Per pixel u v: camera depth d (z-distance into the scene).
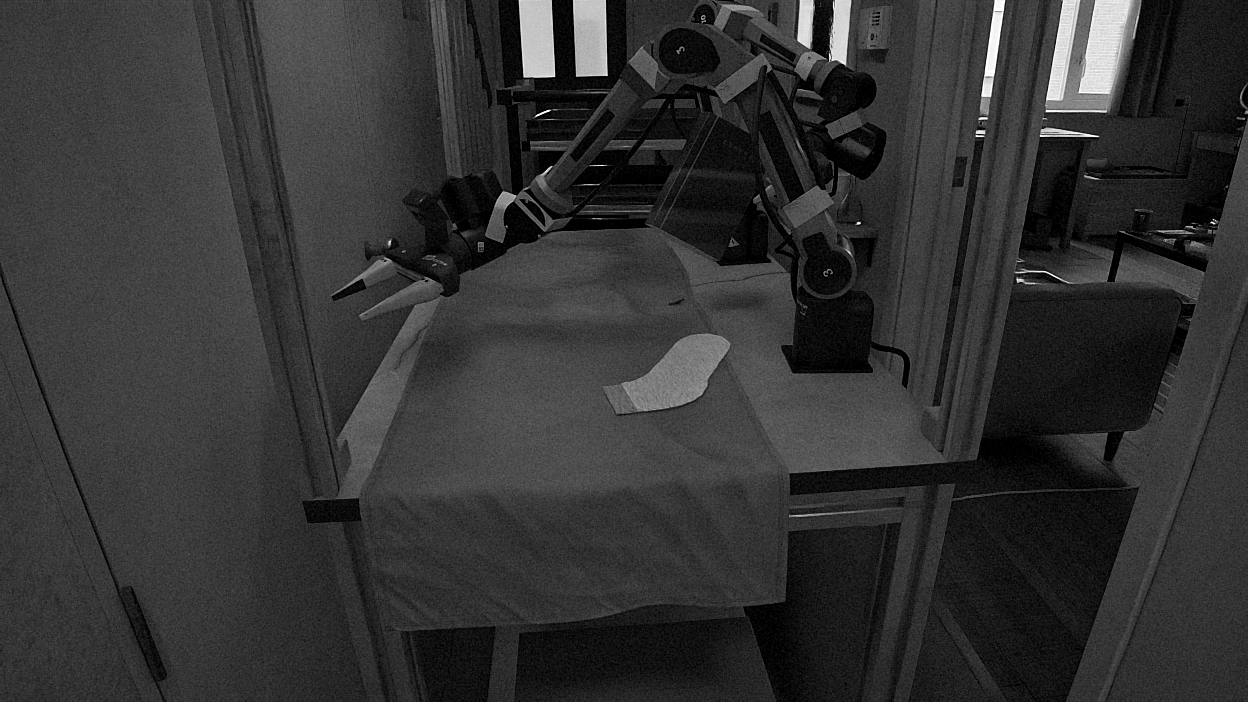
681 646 1.102
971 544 1.913
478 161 2.353
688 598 0.672
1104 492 2.115
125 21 0.525
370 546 0.619
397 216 1.295
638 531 0.634
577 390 0.791
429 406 0.761
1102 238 4.998
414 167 1.432
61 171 0.456
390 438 0.698
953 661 1.541
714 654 1.085
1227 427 0.811
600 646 1.105
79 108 0.474
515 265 1.265
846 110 1.021
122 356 0.516
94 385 0.484
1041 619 1.645
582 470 0.636
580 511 0.618
